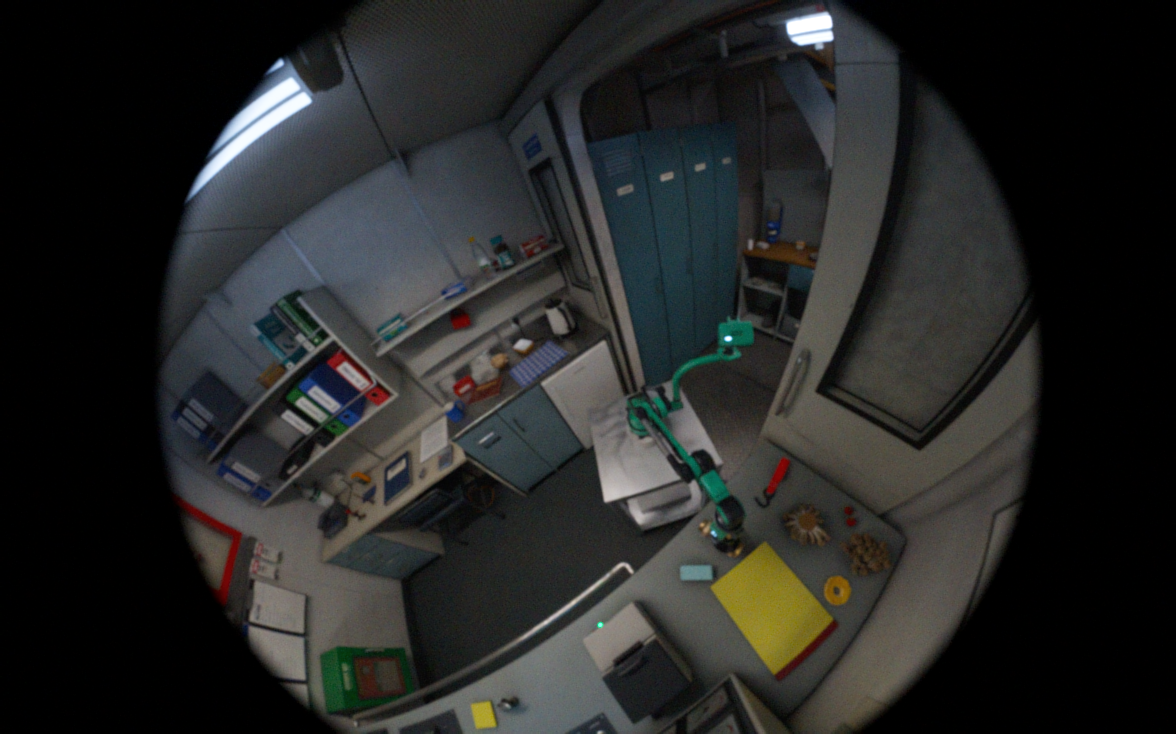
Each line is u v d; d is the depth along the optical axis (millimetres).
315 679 412
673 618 514
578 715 377
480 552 1500
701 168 1207
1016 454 161
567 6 302
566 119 719
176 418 391
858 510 525
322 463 1140
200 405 484
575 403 1529
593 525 1470
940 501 346
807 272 1500
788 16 337
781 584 482
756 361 2021
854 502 544
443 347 1267
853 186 262
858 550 413
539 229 1350
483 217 1152
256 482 707
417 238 1022
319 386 813
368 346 1015
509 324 1529
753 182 1853
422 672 910
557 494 1693
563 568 1320
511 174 1117
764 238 1929
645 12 280
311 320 790
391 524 1275
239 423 631
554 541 1454
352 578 1030
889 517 511
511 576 1343
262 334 636
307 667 427
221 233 317
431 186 945
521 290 1381
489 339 1497
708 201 1362
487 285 1088
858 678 214
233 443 714
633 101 1254
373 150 613
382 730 297
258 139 199
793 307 1989
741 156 1774
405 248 1011
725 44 731
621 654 429
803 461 708
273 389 712
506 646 540
